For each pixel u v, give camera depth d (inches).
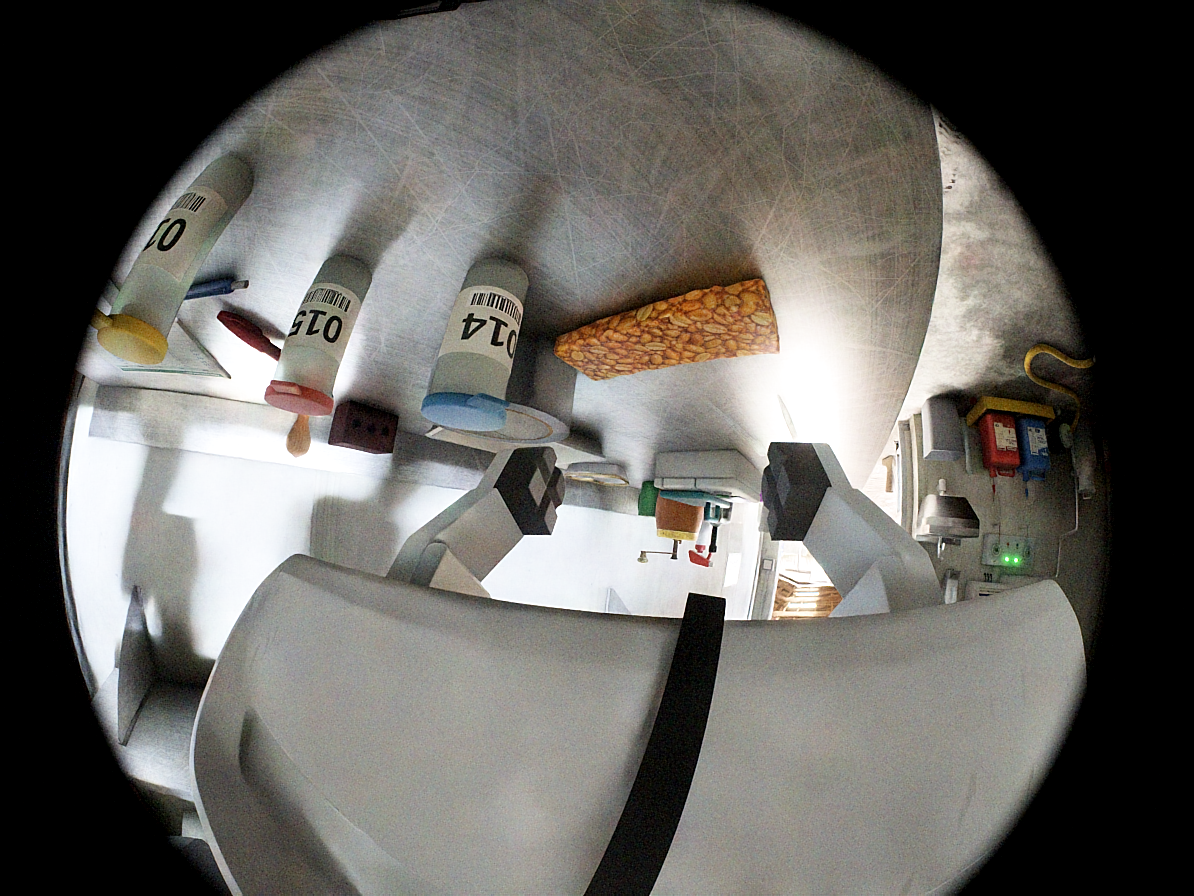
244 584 10.35
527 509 2.88
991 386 24.12
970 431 38.95
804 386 6.59
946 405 39.25
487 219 3.11
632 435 14.31
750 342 4.73
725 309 4.02
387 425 13.24
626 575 35.63
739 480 14.34
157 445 5.08
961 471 42.14
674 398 9.34
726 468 13.98
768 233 2.68
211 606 8.42
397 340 6.59
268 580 2.05
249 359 5.75
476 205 2.81
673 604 45.06
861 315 3.40
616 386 9.09
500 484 2.75
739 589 71.98
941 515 40.65
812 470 2.06
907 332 3.11
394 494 17.52
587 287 4.73
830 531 2.00
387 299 4.80
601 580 32.48
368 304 4.84
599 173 2.32
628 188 2.52
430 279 4.39
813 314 3.97
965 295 13.93
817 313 3.90
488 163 2.10
